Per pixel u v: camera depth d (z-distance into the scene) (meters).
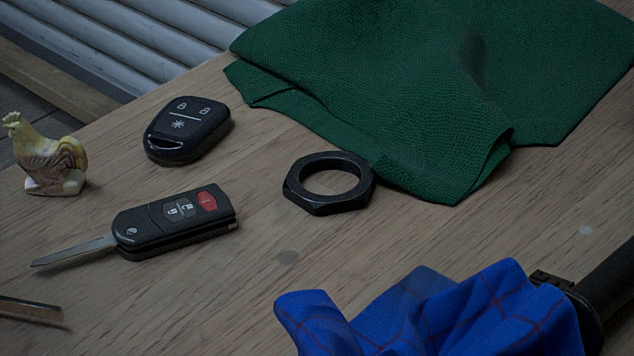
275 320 0.518
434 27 0.685
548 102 0.652
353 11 0.692
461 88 0.622
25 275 0.552
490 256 0.547
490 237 0.559
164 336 0.512
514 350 0.463
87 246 0.556
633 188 0.586
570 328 0.473
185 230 0.558
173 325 0.518
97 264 0.556
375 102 0.647
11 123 0.586
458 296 0.485
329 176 0.608
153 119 0.638
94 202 0.599
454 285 0.529
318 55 0.674
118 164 0.627
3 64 2.288
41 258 0.550
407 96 0.638
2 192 0.610
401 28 0.694
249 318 0.519
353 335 0.464
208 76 0.700
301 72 0.670
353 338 0.461
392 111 0.638
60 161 0.593
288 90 0.679
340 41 0.683
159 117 0.638
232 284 0.539
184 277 0.545
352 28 0.689
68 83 2.194
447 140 0.615
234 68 0.702
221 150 0.633
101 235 0.575
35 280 0.549
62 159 0.594
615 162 0.605
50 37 2.407
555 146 0.620
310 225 0.574
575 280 0.530
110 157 0.633
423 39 0.682
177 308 0.527
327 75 0.664
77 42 2.351
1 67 2.302
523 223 0.567
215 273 0.547
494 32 0.714
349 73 0.667
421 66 0.649
